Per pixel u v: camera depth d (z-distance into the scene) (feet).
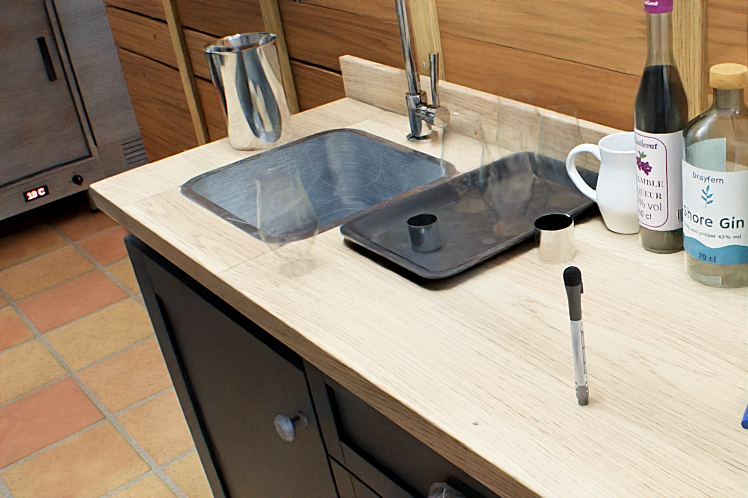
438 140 4.440
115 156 11.316
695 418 2.513
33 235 10.937
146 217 3.863
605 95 3.907
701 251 3.050
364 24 4.985
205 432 4.831
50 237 10.854
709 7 3.344
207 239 3.638
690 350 2.795
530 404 2.603
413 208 3.698
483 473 2.464
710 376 2.676
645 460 2.375
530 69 4.175
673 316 2.965
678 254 3.321
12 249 10.628
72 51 10.386
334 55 5.342
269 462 4.210
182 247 3.588
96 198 4.226
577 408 2.577
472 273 3.277
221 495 5.095
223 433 4.598
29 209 10.619
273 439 4.014
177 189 4.111
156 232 3.732
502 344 2.874
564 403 2.600
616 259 3.312
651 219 3.262
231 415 4.350
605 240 3.443
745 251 3.017
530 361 2.787
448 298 3.134
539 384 2.683
